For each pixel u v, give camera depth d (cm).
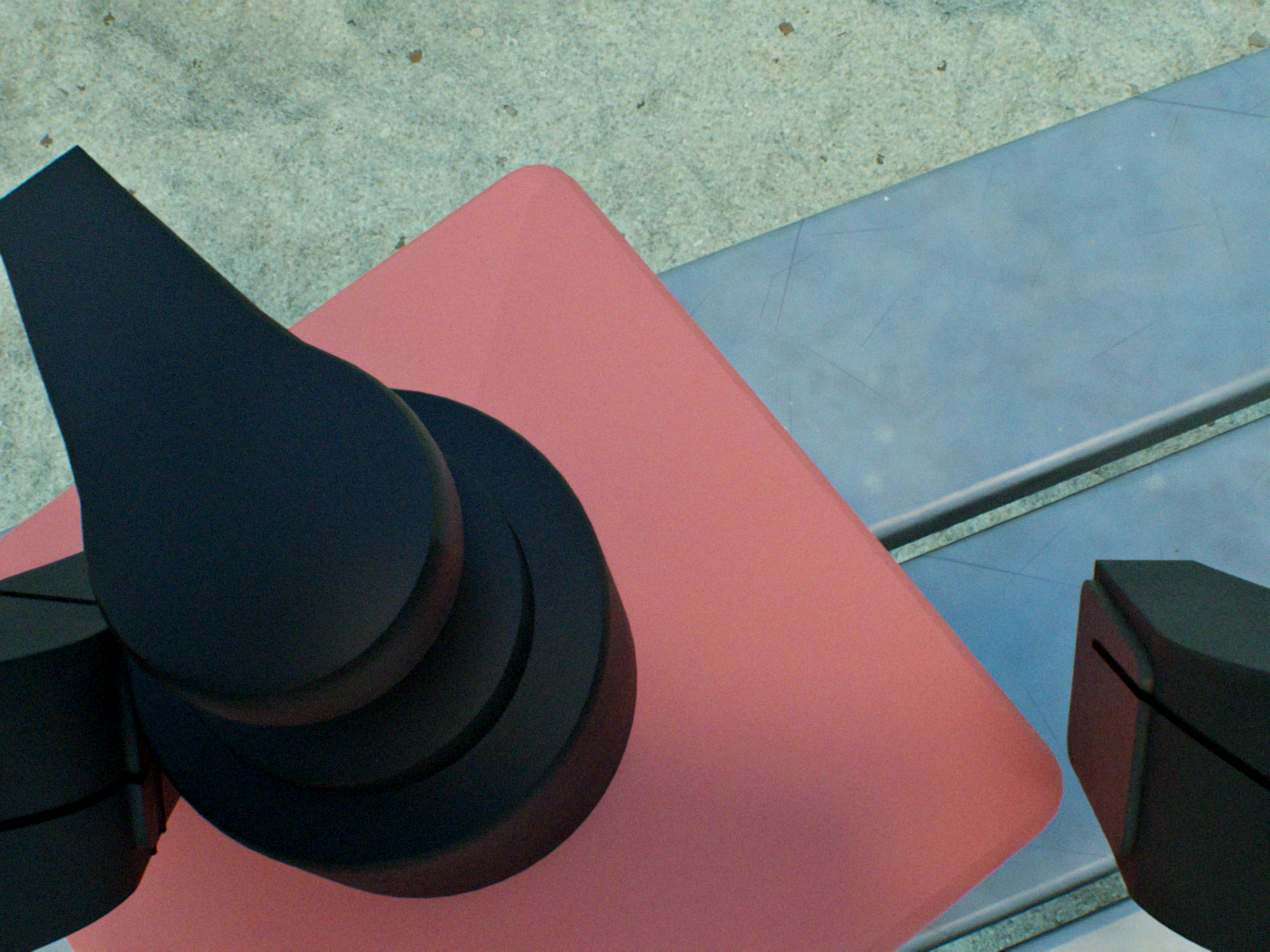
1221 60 114.5
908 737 14.5
